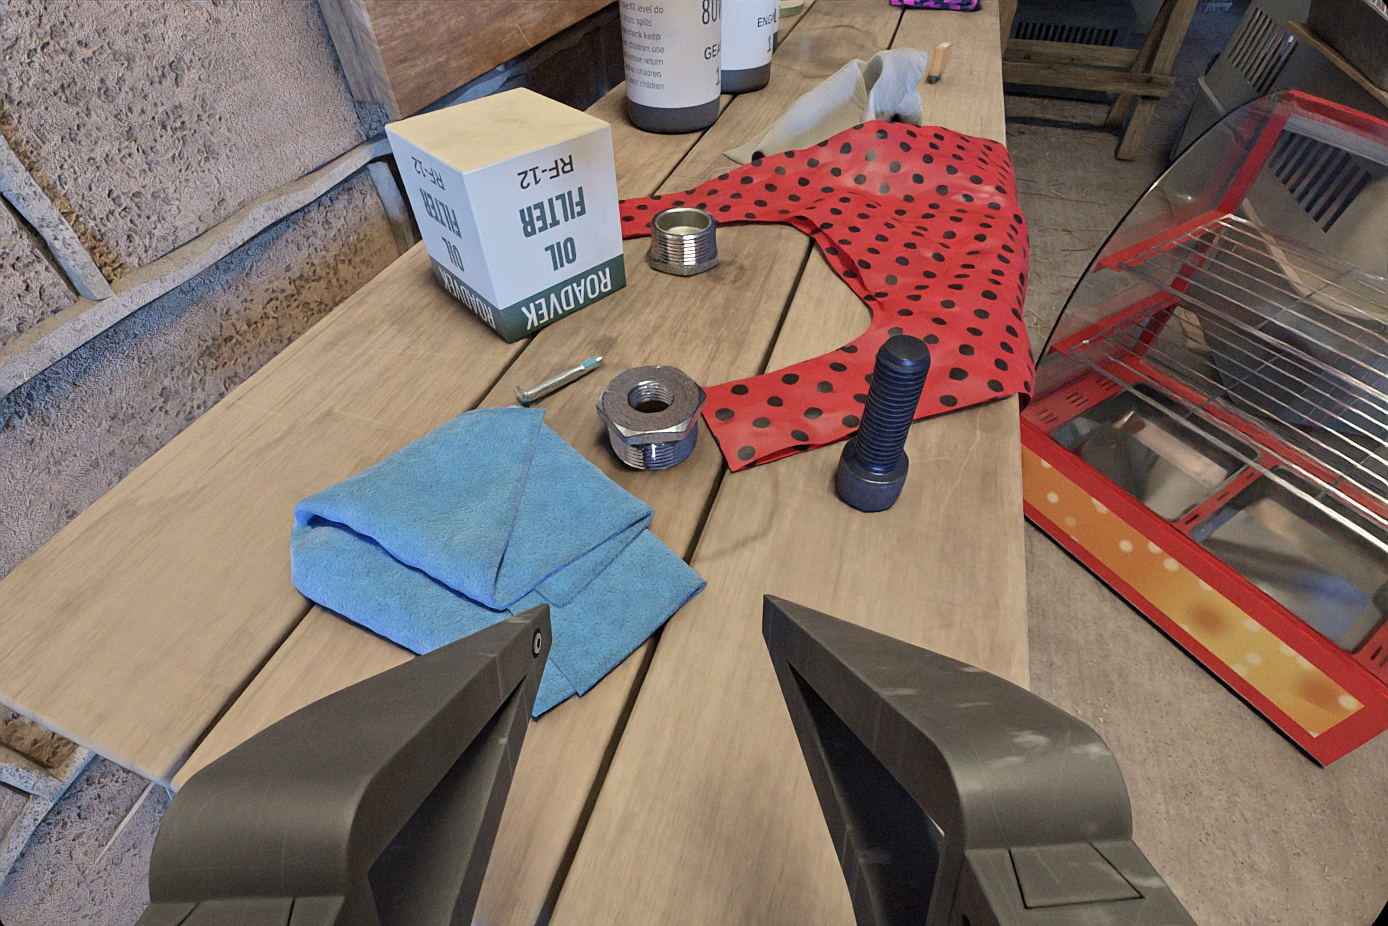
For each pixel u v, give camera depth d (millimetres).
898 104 499
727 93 634
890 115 500
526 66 622
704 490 273
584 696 211
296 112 406
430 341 350
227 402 317
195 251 360
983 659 218
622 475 279
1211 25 4065
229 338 396
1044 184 2402
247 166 384
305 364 338
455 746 87
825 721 114
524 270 327
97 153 309
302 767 67
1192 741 991
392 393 320
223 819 62
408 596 226
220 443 297
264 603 237
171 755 200
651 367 291
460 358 339
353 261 476
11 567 311
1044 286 1901
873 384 229
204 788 64
